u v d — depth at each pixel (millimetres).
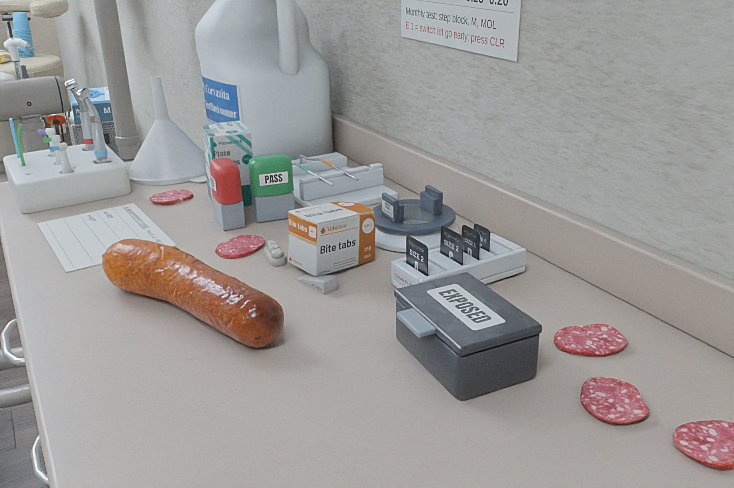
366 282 615
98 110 2177
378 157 882
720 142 482
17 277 642
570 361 494
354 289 603
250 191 792
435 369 473
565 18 582
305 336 534
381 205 724
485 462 402
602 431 424
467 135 735
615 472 392
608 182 578
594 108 575
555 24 593
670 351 502
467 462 402
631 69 534
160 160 881
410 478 391
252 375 488
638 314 551
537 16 609
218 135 758
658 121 523
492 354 449
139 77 2137
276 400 461
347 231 621
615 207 577
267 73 868
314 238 605
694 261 521
